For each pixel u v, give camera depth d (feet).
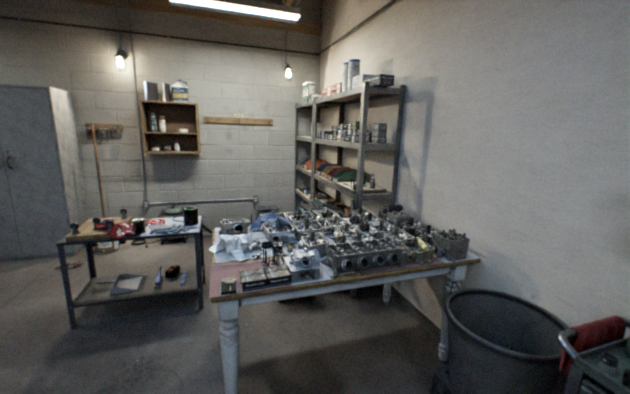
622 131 3.596
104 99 11.326
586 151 3.955
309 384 5.580
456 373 4.358
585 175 3.976
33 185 9.891
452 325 4.325
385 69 8.512
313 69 13.655
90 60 10.944
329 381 5.660
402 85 7.598
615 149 3.666
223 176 13.339
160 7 11.195
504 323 4.927
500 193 5.188
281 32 12.881
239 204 13.835
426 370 5.991
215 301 3.995
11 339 6.507
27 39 10.262
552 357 3.520
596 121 3.838
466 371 4.135
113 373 5.697
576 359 2.733
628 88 3.528
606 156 3.753
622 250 3.640
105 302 7.022
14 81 10.379
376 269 4.923
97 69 11.067
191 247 11.756
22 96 9.332
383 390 5.497
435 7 6.515
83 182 11.658
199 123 12.571
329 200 12.241
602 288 3.847
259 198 14.087
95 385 5.424
